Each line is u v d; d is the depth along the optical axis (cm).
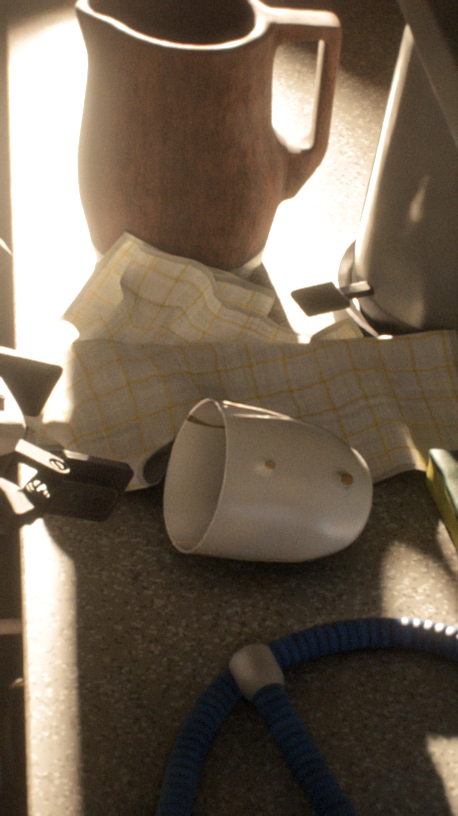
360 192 128.0
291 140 116.6
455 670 91.9
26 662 91.2
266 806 84.6
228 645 92.7
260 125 111.3
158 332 110.6
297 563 97.7
